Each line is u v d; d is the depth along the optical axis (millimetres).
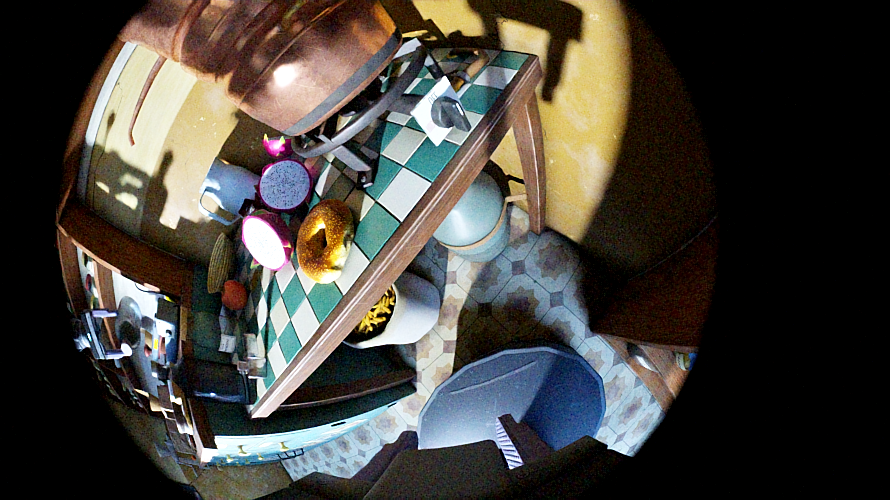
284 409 364
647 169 149
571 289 587
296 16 118
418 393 767
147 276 327
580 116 224
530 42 180
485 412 415
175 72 245
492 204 565
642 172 164
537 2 104
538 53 188
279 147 442
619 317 306
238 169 428
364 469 62
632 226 263
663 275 160
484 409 422
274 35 124
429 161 238
